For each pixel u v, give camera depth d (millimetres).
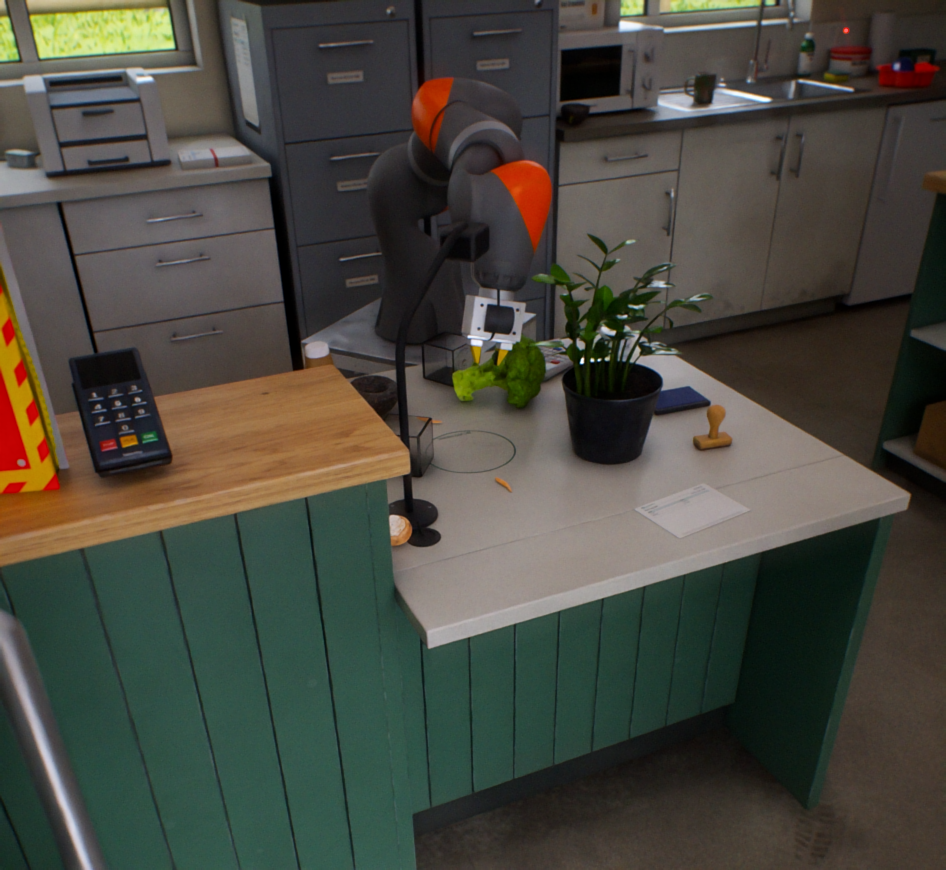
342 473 1128
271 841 1535
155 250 2999
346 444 1163
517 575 1383
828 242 4053
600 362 1555
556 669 1828
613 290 3750
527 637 1746
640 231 3664
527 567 1399
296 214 3097
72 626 1201
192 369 3237
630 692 1943
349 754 1506
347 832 1596
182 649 1283
